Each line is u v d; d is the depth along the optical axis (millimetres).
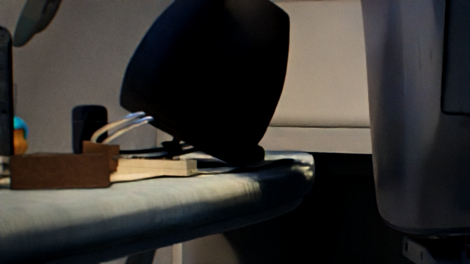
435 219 570
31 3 739
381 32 596
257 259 1745
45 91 1157
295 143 1331
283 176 635
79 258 415
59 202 395
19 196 418
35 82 1138
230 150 662
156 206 459
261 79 654
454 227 572
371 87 643
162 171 563
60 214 384
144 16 1369
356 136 1296
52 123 1173
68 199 406
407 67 561
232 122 648
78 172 464
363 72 1379
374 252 1968
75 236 391
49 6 797
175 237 502
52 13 803
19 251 356
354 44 1377
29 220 365
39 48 1142
